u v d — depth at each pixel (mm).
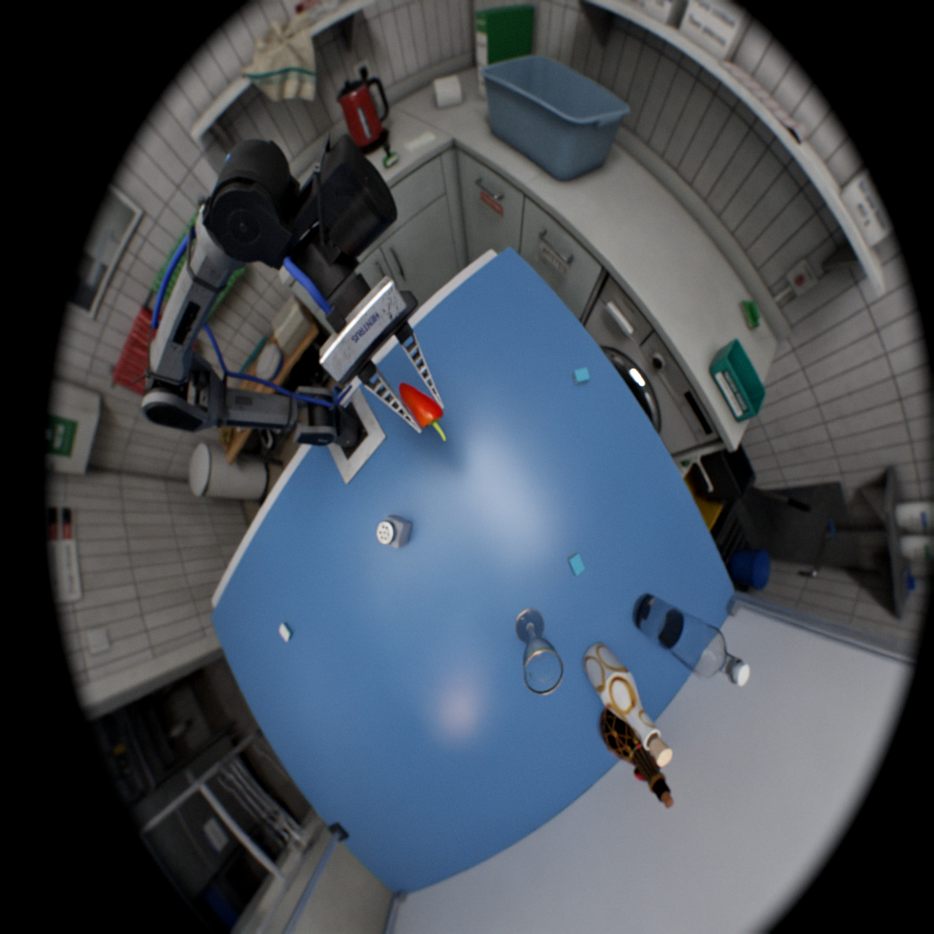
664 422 829
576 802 467
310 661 519
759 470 915
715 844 185
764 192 352
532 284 590
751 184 372
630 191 615
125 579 450
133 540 545
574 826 413
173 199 319
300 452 568
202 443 962
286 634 508
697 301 574
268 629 526
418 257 1019
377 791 484
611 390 562
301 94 380
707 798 255
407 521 531
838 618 480
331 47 372
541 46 508
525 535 539
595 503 542
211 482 984
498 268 596
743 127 286
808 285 369
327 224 142
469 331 580
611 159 632
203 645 723
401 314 239
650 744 254
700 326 566
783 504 826
